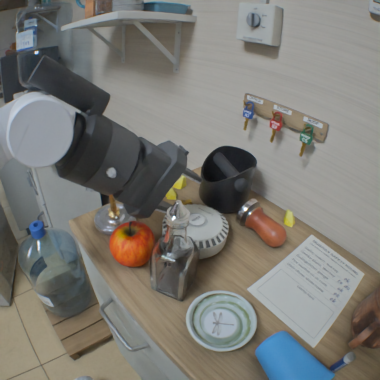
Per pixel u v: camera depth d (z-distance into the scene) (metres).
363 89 0.337
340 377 0.240
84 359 0.940
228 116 0.604
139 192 0.340
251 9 0.399
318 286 0.381
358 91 0.347
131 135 0.300
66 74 0.228
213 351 0.293
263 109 0.508
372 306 0.259
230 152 0.557
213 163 0.567
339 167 0.431
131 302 0.350
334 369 0.245
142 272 0.398
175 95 0.721
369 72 0.315
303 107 0.447
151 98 0.814
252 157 0.521
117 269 0.397
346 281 0.386
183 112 0.722
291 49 0.413
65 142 0.215
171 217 0.296
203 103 0.650
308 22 0.358
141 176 0.327
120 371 0.921
